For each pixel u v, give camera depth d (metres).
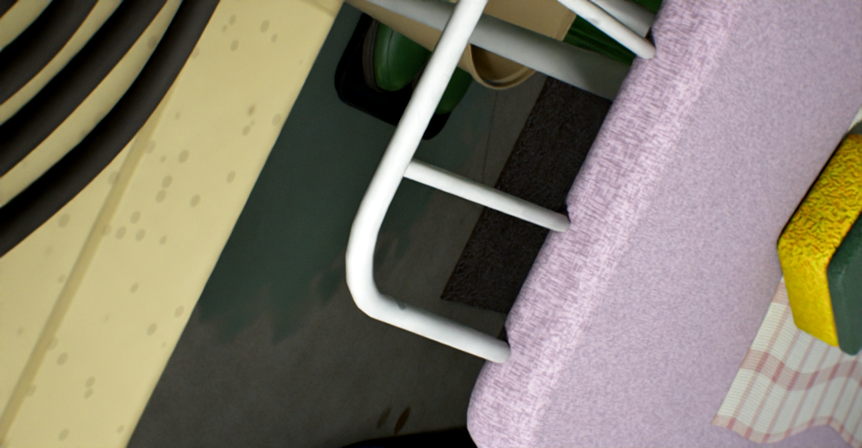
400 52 1.984
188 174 0.341
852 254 0.685
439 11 1.140
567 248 0.574
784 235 0.698
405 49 1.985
